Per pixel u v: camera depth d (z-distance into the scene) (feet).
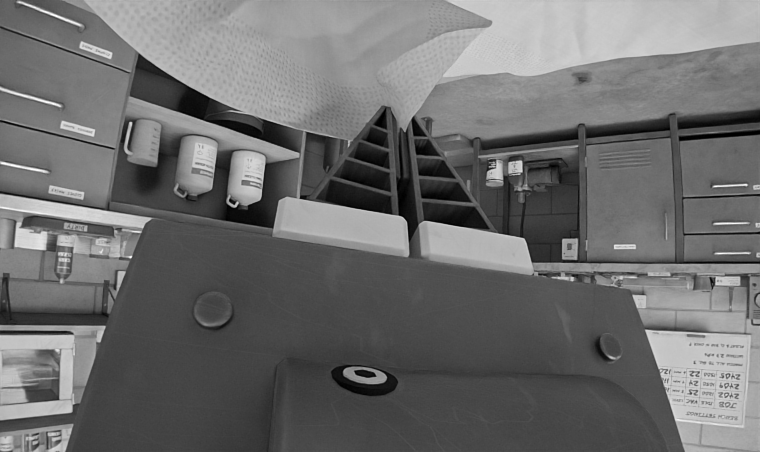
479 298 0.257
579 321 0.269
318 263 0.238
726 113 6.478
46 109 3.289
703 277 6.950
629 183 7.217
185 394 0.173
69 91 3.449
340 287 0.233
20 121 3.113
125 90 3.903
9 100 3.031
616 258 7.210
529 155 8.712
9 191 3.057
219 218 6.875
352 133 0.481
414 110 0.422
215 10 0.310
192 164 5.036
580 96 6.733
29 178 3.191
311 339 0.209
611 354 0.252
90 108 3.622
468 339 0.236
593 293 0.290
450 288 0.255
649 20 0.584
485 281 0.267
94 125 3.662
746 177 5.992
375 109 0.492
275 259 0.231
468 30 0.416
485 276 0.270
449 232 0.319
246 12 0.338
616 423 0.166
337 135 0.468
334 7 0.490
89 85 3.600
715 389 7.324
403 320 0.232
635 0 0.548
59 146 3.399
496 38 0.715
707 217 6.332
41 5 3.179
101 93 3.702
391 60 0.466
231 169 5.714
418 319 0.235
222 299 0.201
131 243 4.601
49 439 4.251
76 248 4.990
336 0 0.492
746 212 5.946
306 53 0.451
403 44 0.459
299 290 0.224
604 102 6.836
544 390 0.181
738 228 6.002
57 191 3.392
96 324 4.423
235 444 0.166
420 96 0.421
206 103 6.651
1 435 3.615
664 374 8.001
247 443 0.168
